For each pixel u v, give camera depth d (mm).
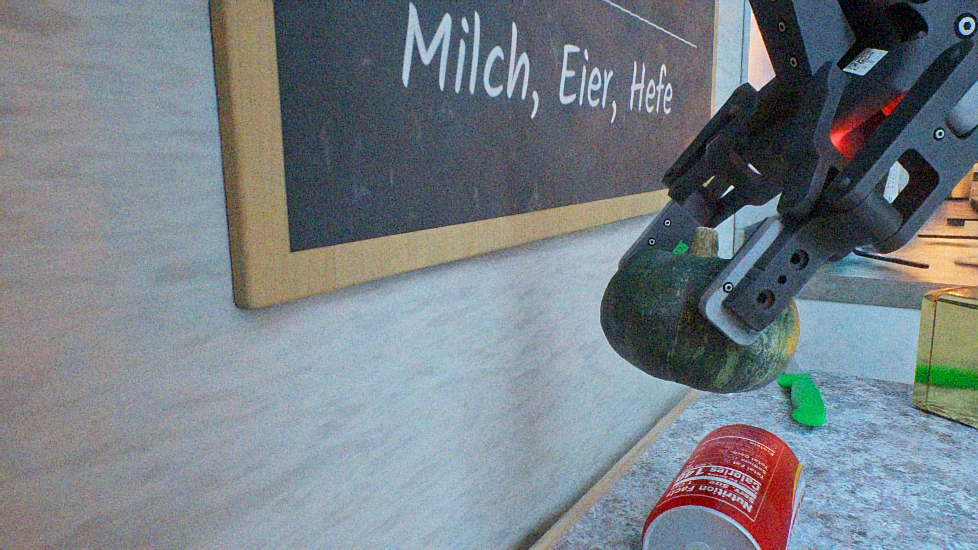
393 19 312
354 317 325
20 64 200
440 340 384
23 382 207
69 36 210
